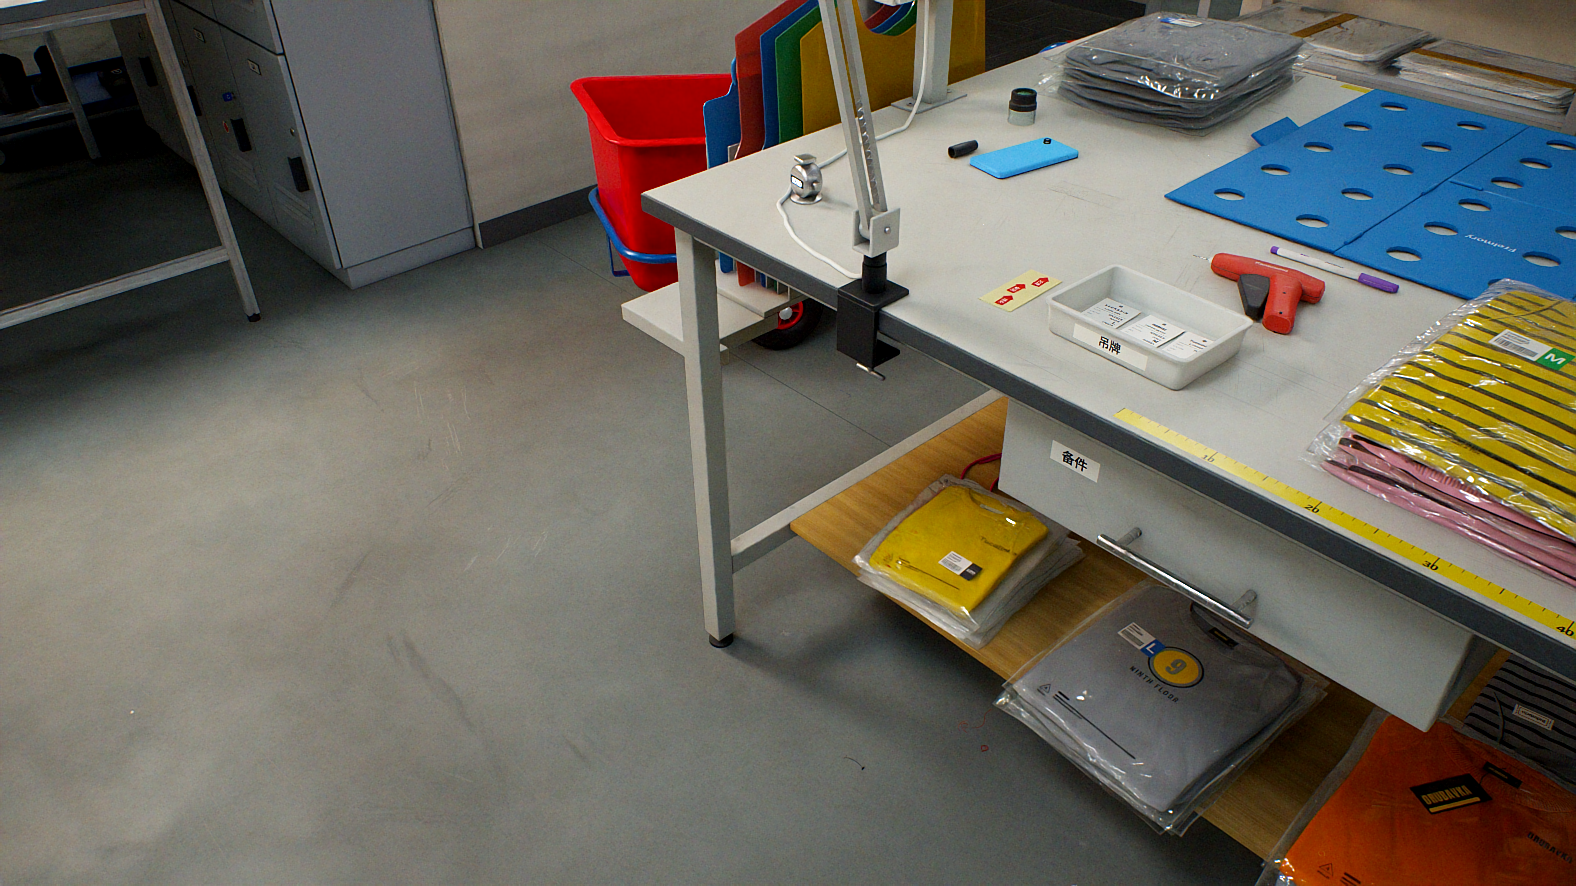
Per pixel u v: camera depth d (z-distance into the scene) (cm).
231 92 313.7
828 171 159.5
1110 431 109.2
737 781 179.4
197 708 193.5
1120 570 187.9
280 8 270.3
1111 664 159.9
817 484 240.6
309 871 167.7
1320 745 158.3
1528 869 129.7
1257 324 123.3
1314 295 125.2
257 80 293.2
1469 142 162.0
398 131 303.2
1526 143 161.3
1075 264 135.4
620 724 189.1
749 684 195.7
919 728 187.4
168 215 357.2
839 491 207.0
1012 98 171.2
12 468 250.1
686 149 250.7
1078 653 162.1
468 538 228.3
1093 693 156.6
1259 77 174.6
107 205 364.2
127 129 419.6
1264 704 154.0
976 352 119.6
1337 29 313.3
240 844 171.7
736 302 187.3
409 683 197.2
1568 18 289.0
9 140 412.5
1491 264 131.9
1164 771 146.8
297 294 313.3
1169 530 114.2
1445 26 310.5
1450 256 133.7
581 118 337.4
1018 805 174.9
